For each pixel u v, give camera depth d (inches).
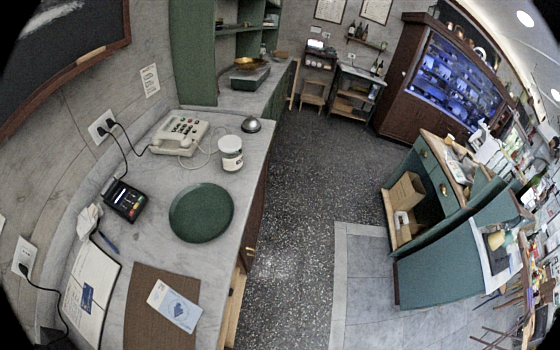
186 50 23.04
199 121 24.99
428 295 28.93
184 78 27.63
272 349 30.91
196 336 9.25
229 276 13.57
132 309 8.68
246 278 43.54
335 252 52.28
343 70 78.53
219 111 33.05
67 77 5.03
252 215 28.78
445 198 32.60
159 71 22.46
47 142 5.57
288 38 83.61
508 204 14.02
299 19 73.21
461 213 28.25
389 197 65.66
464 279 20.25
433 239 40.21
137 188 17.17
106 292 8.28
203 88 29.48
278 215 58.46
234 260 14.69
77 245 9.69
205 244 15.03
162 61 22.01
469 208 25.89
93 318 5.58
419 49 54.08
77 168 11.06
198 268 13.40
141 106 21.38
